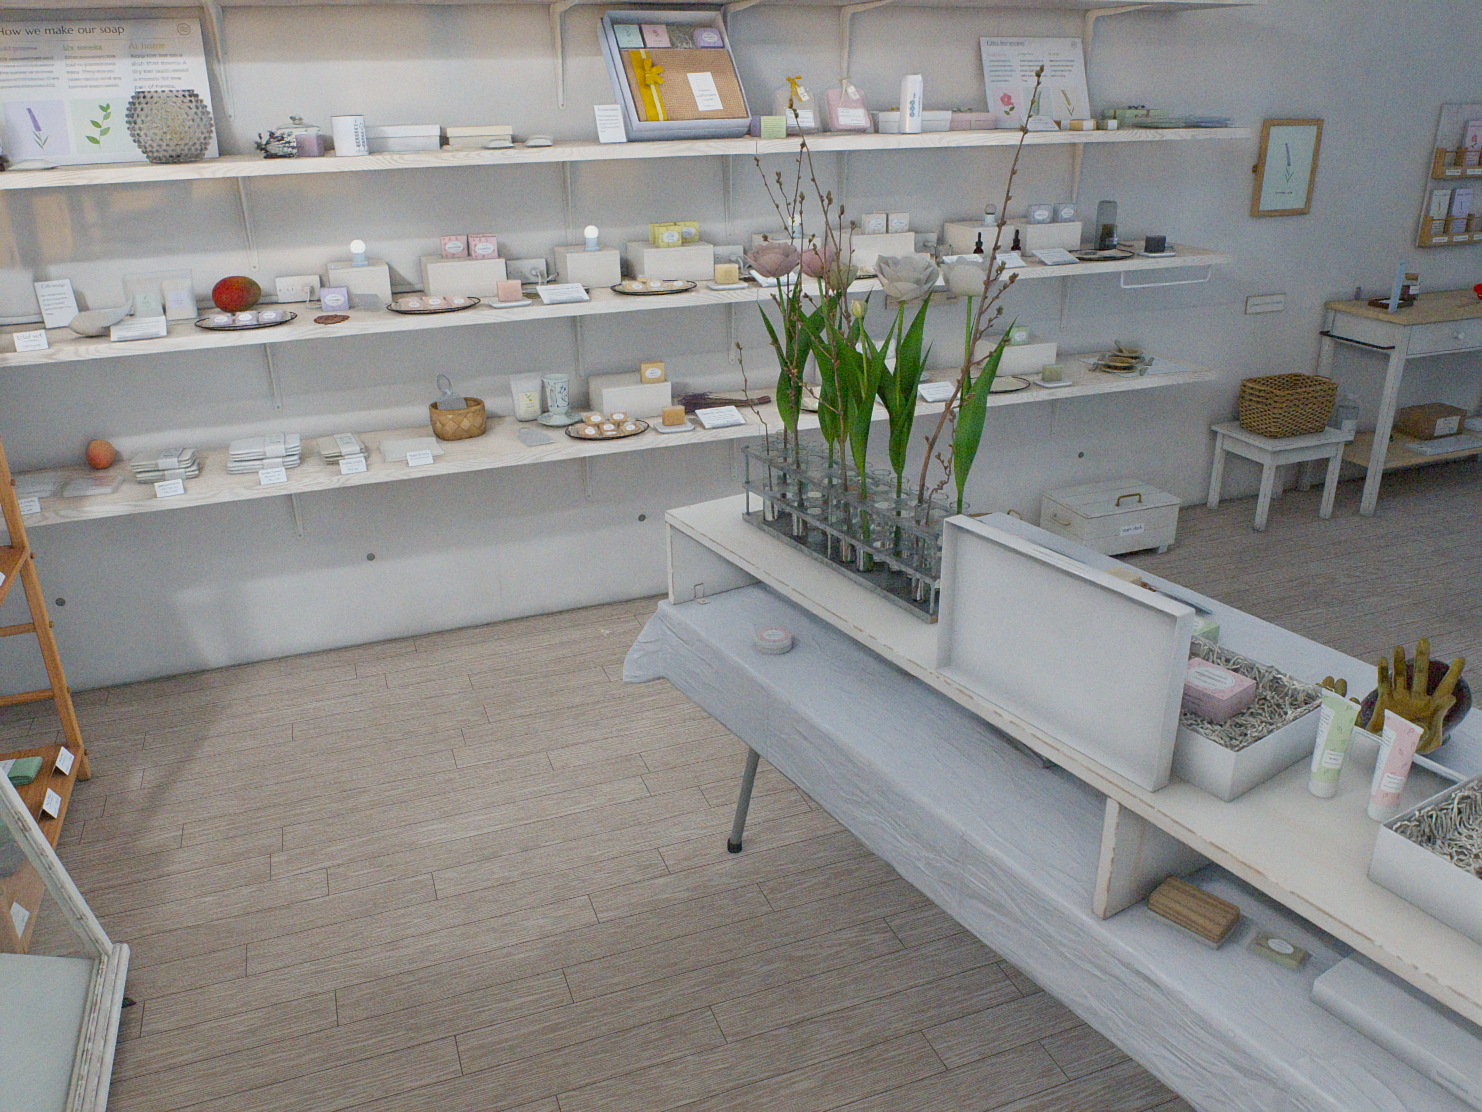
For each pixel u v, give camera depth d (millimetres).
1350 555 4293
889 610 1785
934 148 3826
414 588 3733
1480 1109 1122
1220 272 4431
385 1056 2138
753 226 3702
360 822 2830
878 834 1781
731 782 2970
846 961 2357
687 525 2144
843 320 3932
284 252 3238
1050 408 4373
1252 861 1198
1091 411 4448
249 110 3080
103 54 2880
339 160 2827
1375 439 4563
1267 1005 1268
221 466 3201
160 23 2927
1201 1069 1295
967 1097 2032
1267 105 4233
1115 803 1343
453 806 2888
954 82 3767
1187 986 1298
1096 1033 2163
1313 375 4594
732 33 3460
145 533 3374
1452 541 4405
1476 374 5153
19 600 3314
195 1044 2167
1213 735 1309
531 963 2365
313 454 3290
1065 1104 2012
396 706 3360
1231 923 1359
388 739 3190
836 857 2676
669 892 2569
